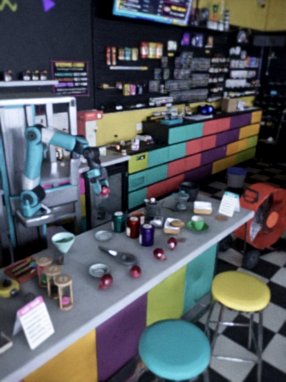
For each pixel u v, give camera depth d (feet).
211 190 17.011
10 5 9.280
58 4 10.319
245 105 21.675
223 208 7.274
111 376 6.231
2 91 9.757
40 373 4.788
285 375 6.913
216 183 18.033
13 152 5.950
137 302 6.212
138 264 5.367
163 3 12.024
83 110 12.117
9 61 9.675
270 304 8.964
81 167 10.236
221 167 18.021
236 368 7.047
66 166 10.300
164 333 5.107
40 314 3.877
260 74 21.670
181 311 7.736
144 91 14.145
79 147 5.311
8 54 9.600
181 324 5.295
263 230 11.429
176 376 4.493
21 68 9.994
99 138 13.056
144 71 13.821
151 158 13.271
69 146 5.328
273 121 21.886
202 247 5.977
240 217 7.111
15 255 6.609
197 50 16.138
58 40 10.643
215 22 15.603
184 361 4.636
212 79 17.523
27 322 3.737
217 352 7.429
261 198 10.188
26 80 9.842
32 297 4.394
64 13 10.547
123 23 12.327
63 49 10.860
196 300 8.035
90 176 5.231
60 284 4.177
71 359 5.223
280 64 20.681
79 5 10.863
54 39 10.532
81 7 10.936
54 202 6.554
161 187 14.327
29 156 5.486
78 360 5.362
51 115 7.386
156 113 14.672
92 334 5.452
